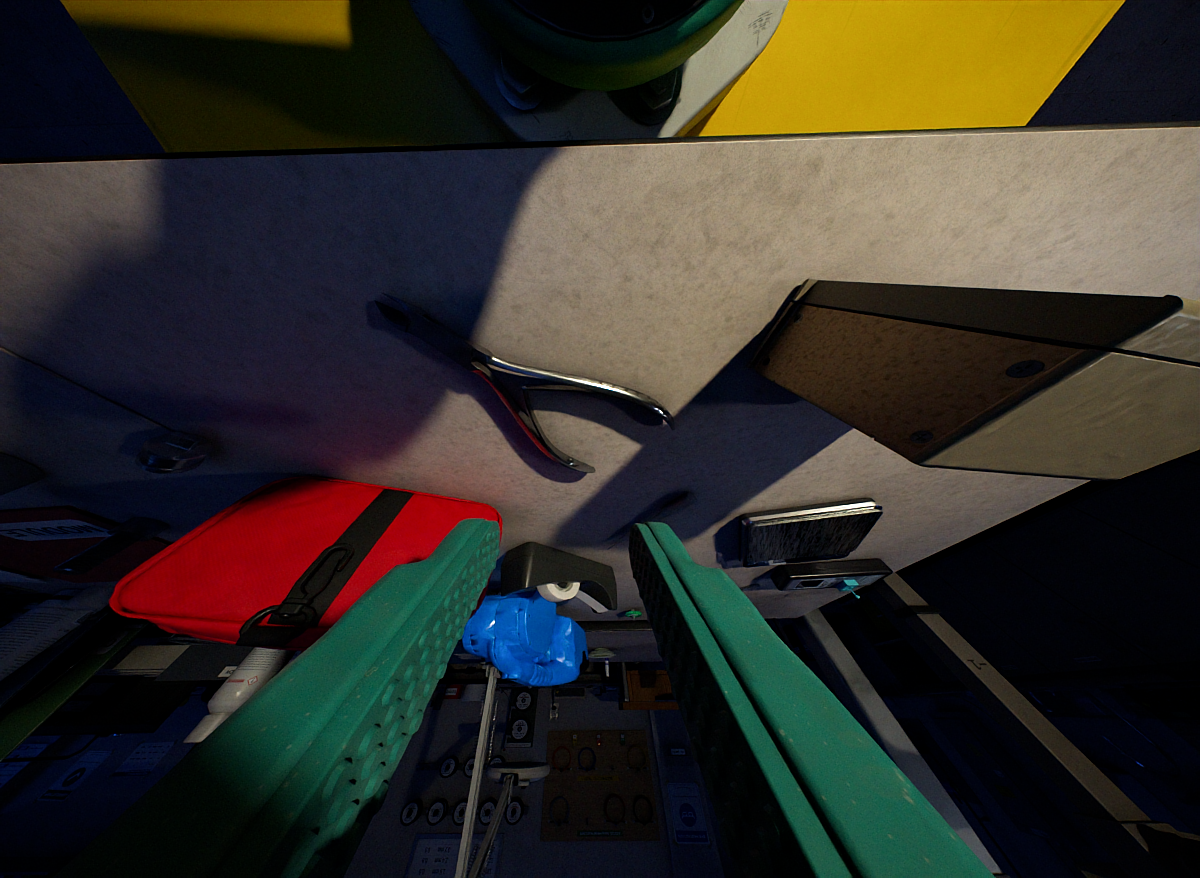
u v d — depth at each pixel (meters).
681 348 0.166
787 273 0.137
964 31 0.153
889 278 0.139
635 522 0.318
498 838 1.911
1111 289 0.144
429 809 1.972
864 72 0.162
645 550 0.073
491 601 0.426
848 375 0.115
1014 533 1.693
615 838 1.894
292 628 0.152
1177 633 1.229
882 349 0.104
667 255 0.132
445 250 0.130
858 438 0.222
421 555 0.216
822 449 0.231
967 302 0.084
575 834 1.911
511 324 0.155
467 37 0.129
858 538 0.311
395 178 0.112
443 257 0.132
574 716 2.427
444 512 0.255
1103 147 0.107
